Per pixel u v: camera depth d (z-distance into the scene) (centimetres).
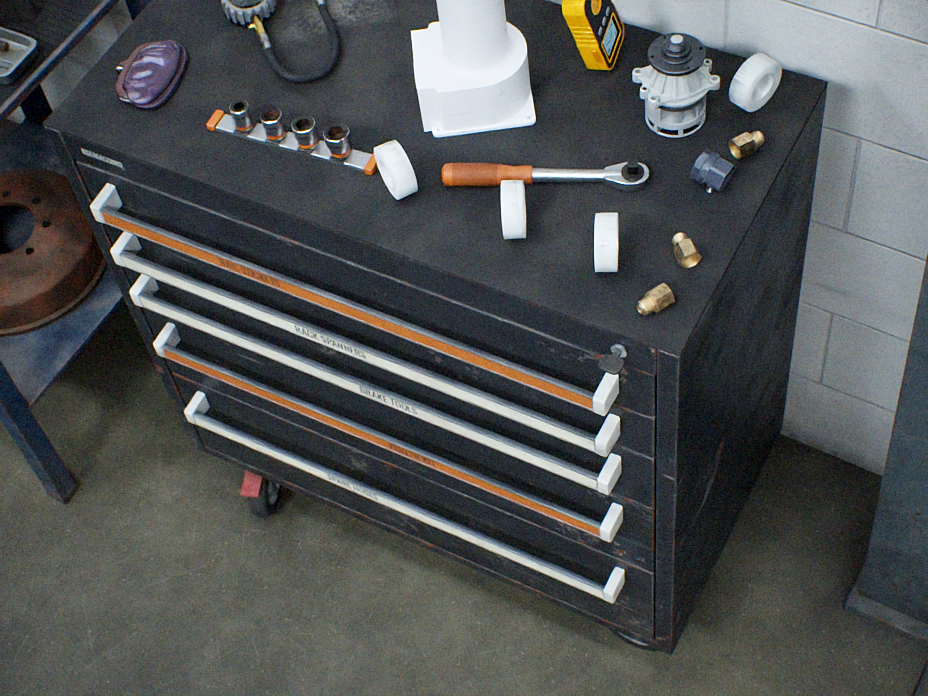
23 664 266.8
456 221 186.0
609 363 175.4
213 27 209.9
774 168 186.0
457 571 269.2
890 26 192.9
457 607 265.2
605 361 175.6
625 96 195.2
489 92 188.9
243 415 247.0
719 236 180.9
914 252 222.8
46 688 263.8
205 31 209.5
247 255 203.4
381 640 263.0
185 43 208.6
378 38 205.5
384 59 203.1
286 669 261.6
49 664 266.4
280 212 190.3
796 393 266.2
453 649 260.8
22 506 285.4
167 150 197.4
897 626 253.5
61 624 270.6
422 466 228.8
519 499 211.6
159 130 199.6
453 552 249.1
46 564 277.8
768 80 190.1
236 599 270.2
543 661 258.0
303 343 215.9
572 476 198.5
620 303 176.6
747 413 224.5
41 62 237.0
